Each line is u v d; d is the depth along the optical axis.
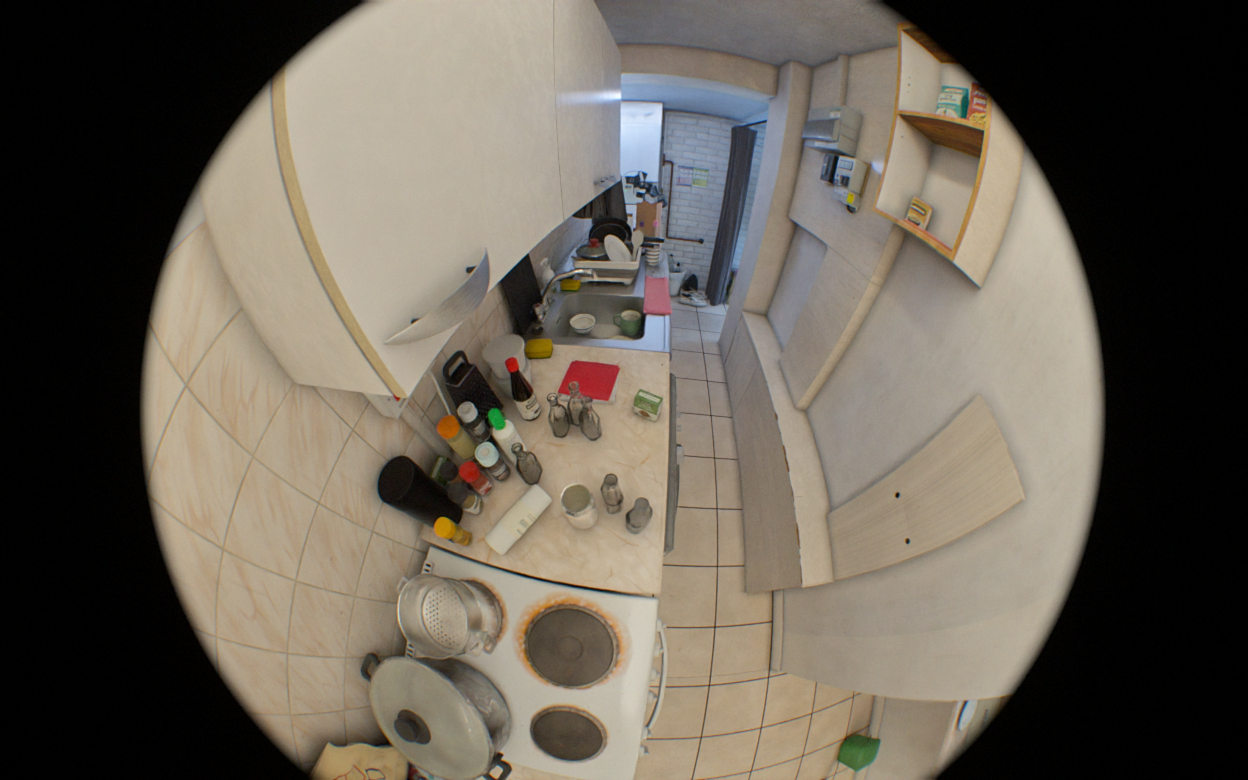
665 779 0.470
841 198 0.611
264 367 0.143
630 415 0.746
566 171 0.428
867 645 0.422
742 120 1.378
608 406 0.764
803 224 1.013
